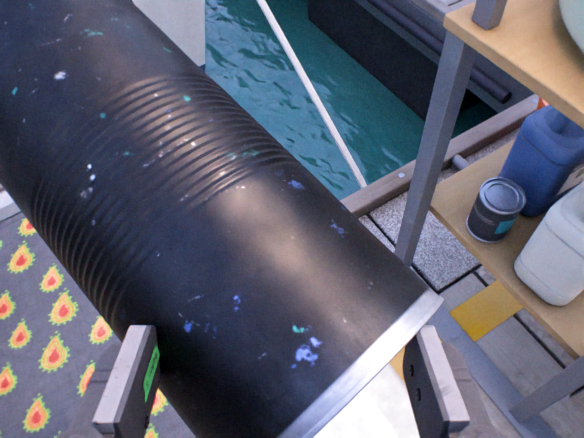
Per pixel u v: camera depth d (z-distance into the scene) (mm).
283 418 133
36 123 167
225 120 173
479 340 1128
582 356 737
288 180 165
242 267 144
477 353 1106
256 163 164
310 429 131
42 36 175
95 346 523
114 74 170
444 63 694
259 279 142
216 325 141
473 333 1137
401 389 493
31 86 169
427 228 1306
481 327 1144
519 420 1010
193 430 158
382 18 2086
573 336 817
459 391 130
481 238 923
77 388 498
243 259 144
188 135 162
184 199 152
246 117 187
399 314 145
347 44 2545
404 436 459
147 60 178
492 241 922
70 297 557
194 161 157
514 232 936
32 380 505
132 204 153
